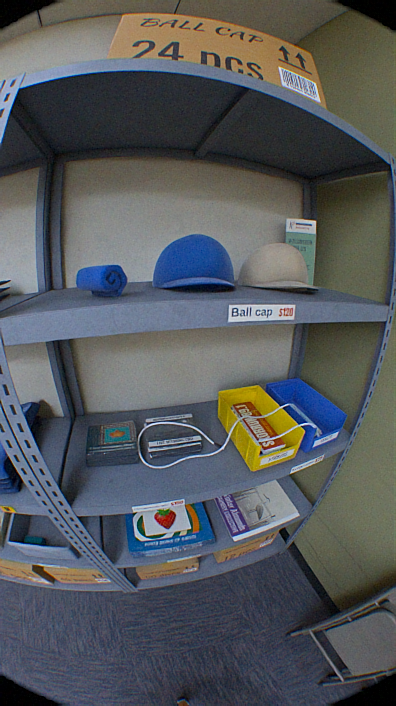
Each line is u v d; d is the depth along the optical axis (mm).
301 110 275
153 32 125
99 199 561
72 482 489
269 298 378
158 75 201
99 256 627
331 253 725
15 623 316
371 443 608
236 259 746
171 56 172
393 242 437
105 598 693
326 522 767
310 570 787
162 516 768
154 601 725
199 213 659
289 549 1002
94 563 545
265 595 743
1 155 321
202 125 398
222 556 874
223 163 588
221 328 821
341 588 547
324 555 726
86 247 605
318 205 722
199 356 836
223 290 457
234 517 808
